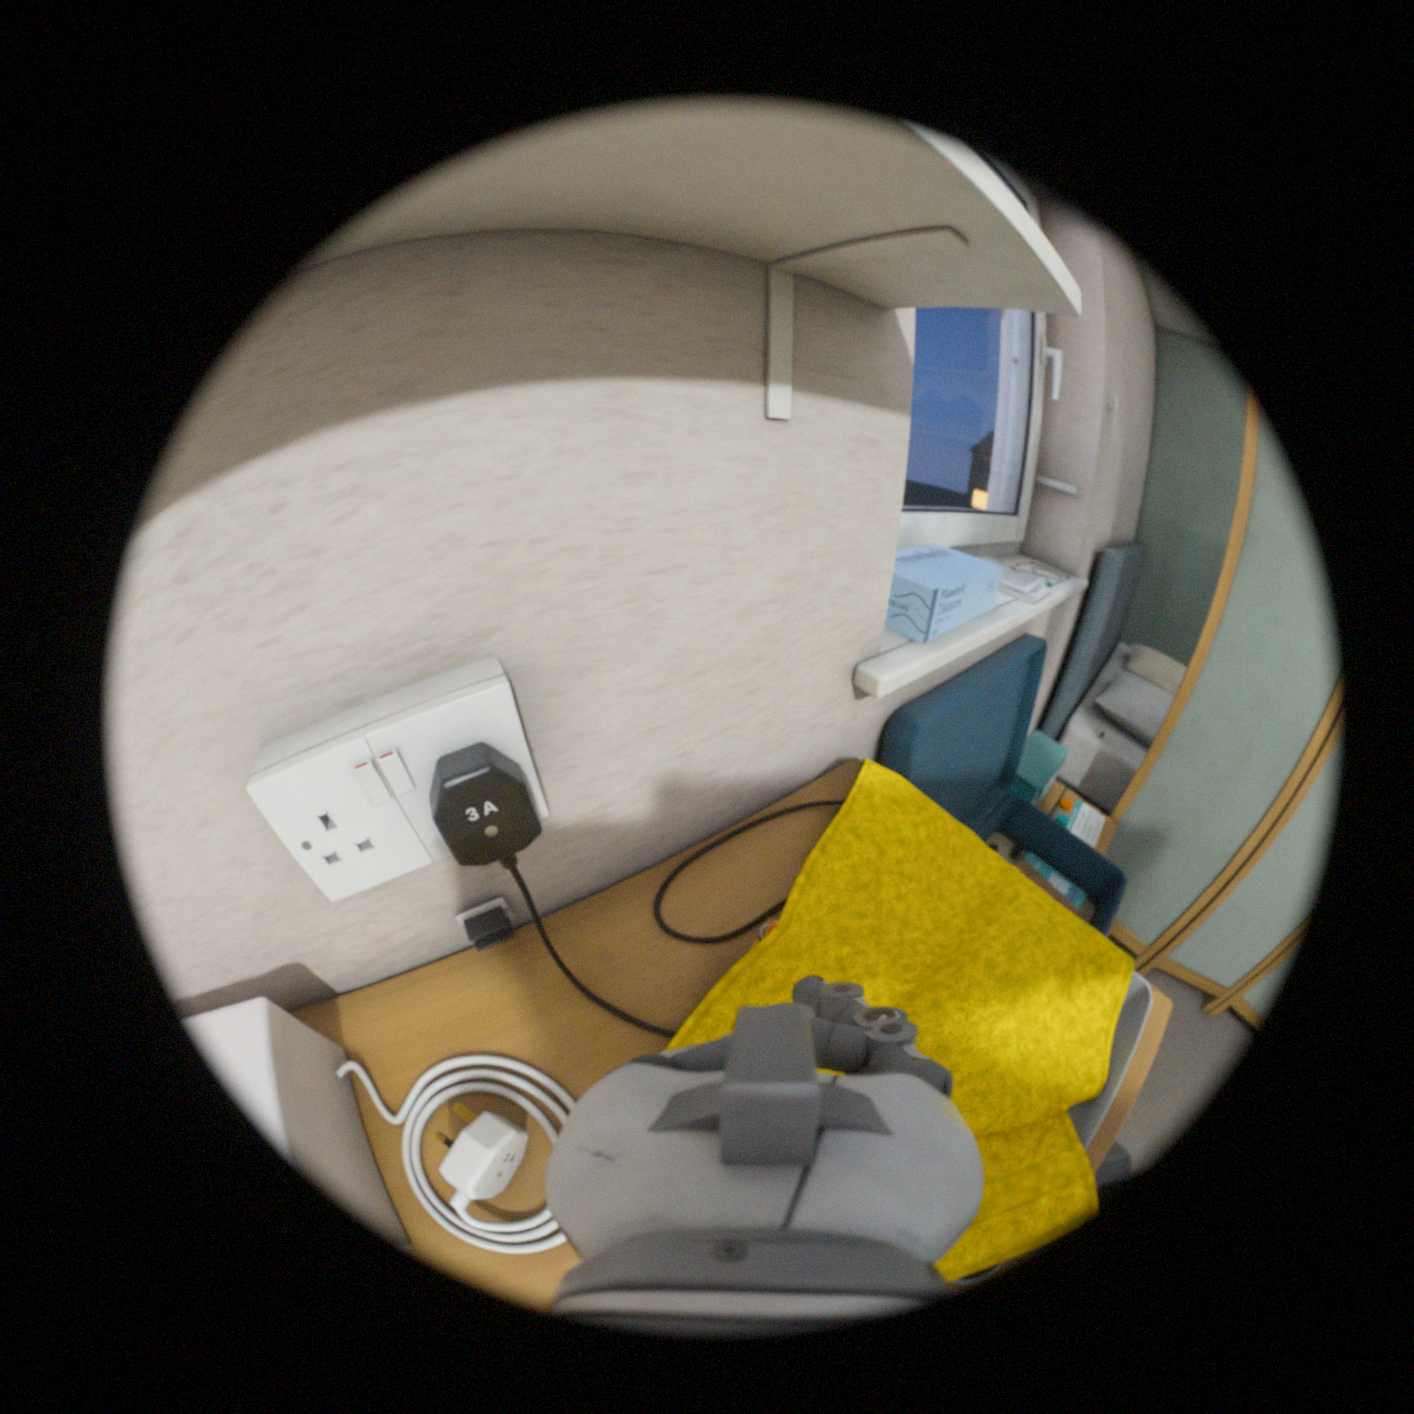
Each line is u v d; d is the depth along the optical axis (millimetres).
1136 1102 522
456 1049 212
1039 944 241
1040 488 809
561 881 316
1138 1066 160
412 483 145
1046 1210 89
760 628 312
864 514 317
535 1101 194
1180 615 1431
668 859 368
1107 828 876
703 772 351
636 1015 254
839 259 145
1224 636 542
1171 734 724
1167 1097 477
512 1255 97
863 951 286
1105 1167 313
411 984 245
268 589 120
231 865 141
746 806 410
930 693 515
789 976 268
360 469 126
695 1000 266
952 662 544
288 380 81
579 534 206
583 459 187
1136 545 1298
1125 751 1014
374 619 162
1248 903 527
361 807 164
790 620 326
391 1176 116
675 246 140
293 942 184
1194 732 663
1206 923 645
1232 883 567
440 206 60
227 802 133
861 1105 60
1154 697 1065
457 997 245
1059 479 757
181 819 110
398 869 189
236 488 88
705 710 319
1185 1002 705
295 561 124
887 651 428
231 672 119
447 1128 162
